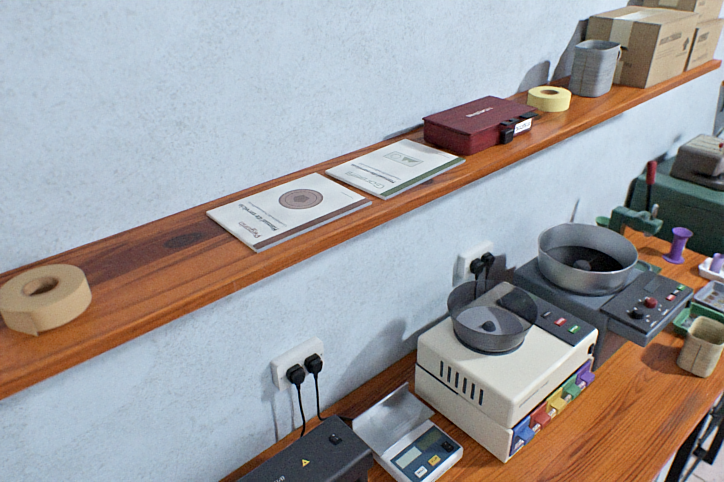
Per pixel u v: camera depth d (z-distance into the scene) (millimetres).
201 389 1034
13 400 801
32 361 579
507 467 1175
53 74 674
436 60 1111
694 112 2224
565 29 1377
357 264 1195
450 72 1153
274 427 1223
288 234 779
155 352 932
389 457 1154
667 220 2004
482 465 1180
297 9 859
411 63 1068
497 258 1608
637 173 2076
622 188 2036
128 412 944
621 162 1936
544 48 1348
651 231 1652
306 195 882
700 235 1935
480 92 1248
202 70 795
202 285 688
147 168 797
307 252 768
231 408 1108
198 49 779
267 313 1071
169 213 848
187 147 826
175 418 1019
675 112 2088
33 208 717
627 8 1455
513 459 1192
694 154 1935
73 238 766
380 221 847
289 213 832
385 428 1197
